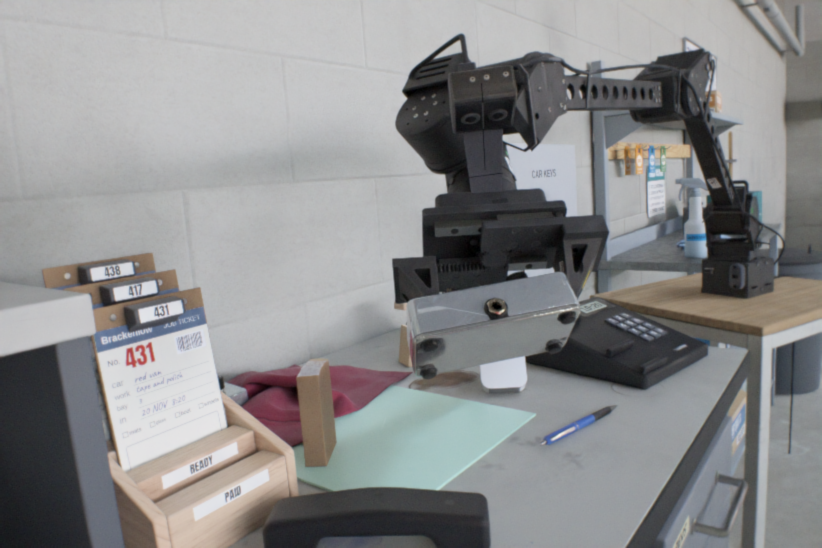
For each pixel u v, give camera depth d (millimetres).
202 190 843
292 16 960
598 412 674
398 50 1174
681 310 1025
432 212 427
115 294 509
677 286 1231
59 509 337
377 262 1145
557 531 469
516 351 421
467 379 848
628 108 724
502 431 658
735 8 4019
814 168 6522
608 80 650
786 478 2188
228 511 477
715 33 3504
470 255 463
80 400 308
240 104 888
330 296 1051
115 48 737
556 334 412
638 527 466
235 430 549
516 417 694
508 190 445
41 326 283
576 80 596
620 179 2214
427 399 774
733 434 2104
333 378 855
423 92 467
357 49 1082
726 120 2448
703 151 964
